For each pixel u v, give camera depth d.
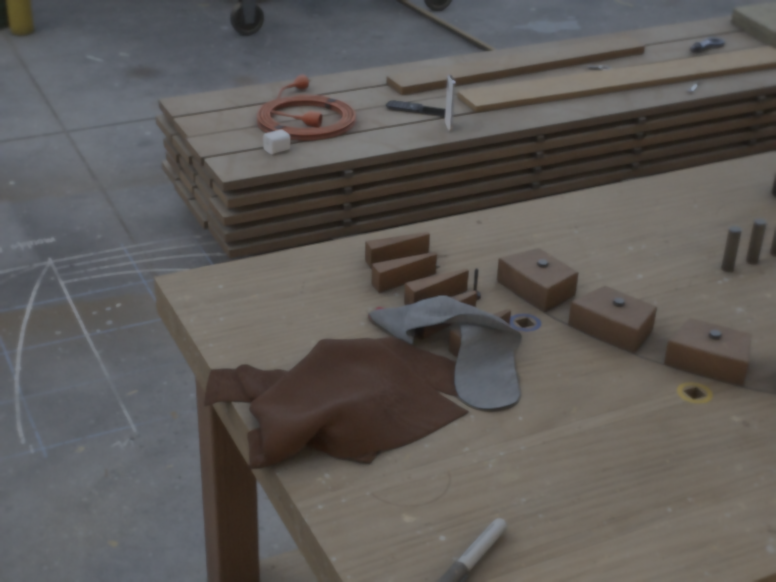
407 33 5.050
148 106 4.324
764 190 2.086
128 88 4.458
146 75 4.570
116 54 4.743
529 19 5.248
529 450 1.466
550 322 1.709
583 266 1.846
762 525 1.366
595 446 1.477
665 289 1.796
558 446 1.474
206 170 3.245
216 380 1.564
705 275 1.834
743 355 1.582
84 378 2.927
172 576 2.381
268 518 2.530
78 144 4.039
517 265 1.761
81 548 2.438
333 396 1.493
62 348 3.031
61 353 3.012
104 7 5.206
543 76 3.828
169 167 3.642
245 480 1.899
